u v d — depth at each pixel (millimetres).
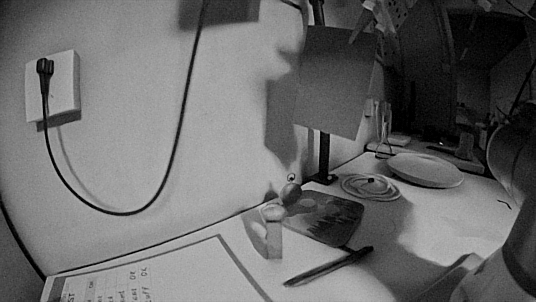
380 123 961
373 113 743
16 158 89
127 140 222
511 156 63
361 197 356
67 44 117
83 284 123
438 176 317
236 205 381
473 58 2230
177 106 263
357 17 603
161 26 207
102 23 143
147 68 216
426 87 1227
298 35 396
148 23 192
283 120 420
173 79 248
